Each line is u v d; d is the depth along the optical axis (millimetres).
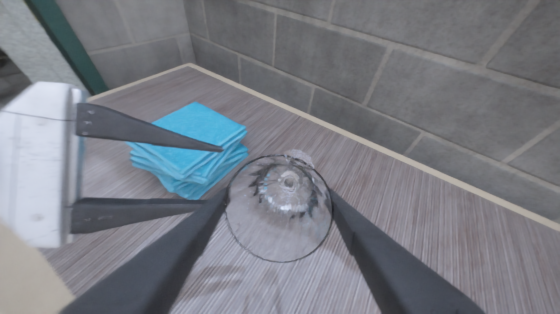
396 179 535
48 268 325
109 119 161
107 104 632
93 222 168
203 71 855
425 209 478
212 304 314
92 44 726
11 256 331
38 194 151
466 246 423
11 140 142
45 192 152
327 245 395
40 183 150
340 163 556
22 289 304
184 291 322
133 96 676
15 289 303
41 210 153
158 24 865
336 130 661
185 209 193
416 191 514
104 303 63
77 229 165
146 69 912
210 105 685
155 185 449
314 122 678
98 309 62
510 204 516
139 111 624
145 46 865
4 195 145
